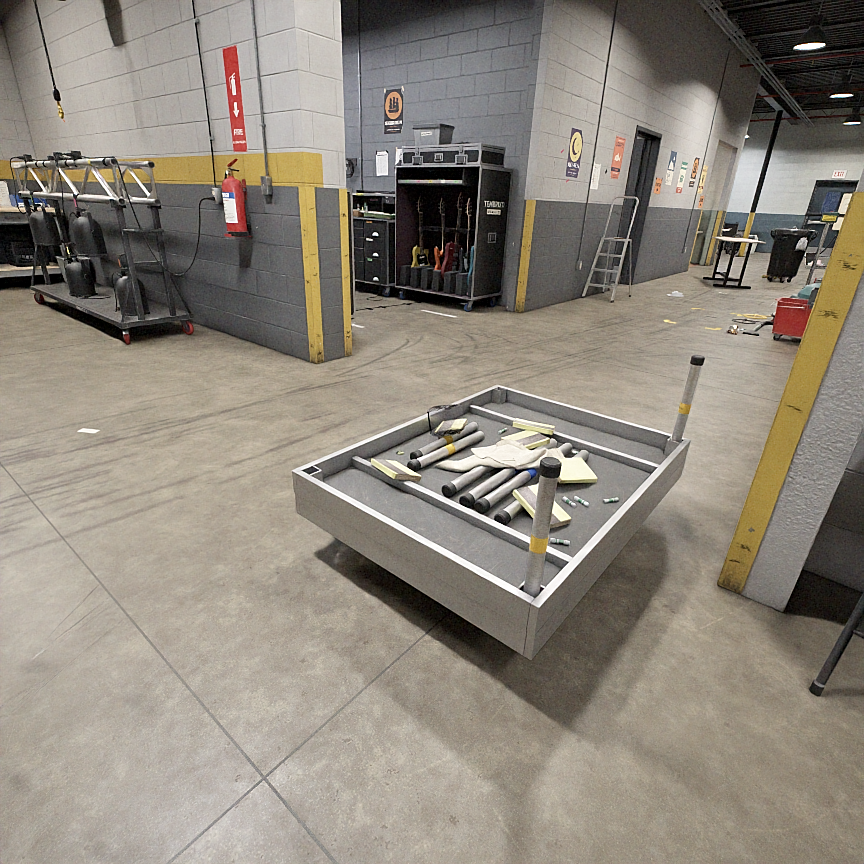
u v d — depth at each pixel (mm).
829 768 1148
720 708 1277
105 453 2385
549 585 1192
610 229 7105
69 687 1263
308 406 3014
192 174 4088
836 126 14802
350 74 6647
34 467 2242
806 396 1378
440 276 6006
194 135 3906
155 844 967
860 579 1687
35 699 1230
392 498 1638
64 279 6098
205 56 3535
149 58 3986
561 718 1236
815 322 1318
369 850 971
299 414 2898
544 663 1383
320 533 1880
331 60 3162
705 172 9670
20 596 1536
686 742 1192
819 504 1438
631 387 3559
